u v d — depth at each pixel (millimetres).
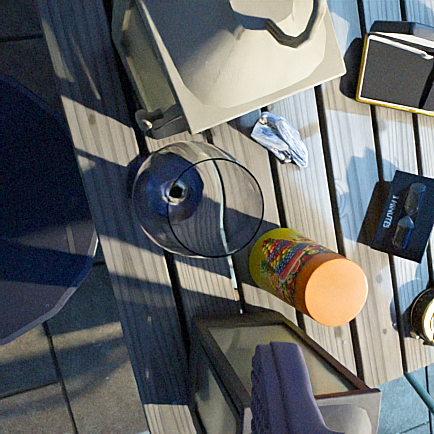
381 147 523
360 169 519
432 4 515
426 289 571
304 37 204
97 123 423
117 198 439
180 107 257
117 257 447
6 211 849
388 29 444
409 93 515
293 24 247
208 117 262
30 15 1034
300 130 488
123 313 458
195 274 475
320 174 504
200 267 476
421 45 500
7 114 826
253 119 470
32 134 844
